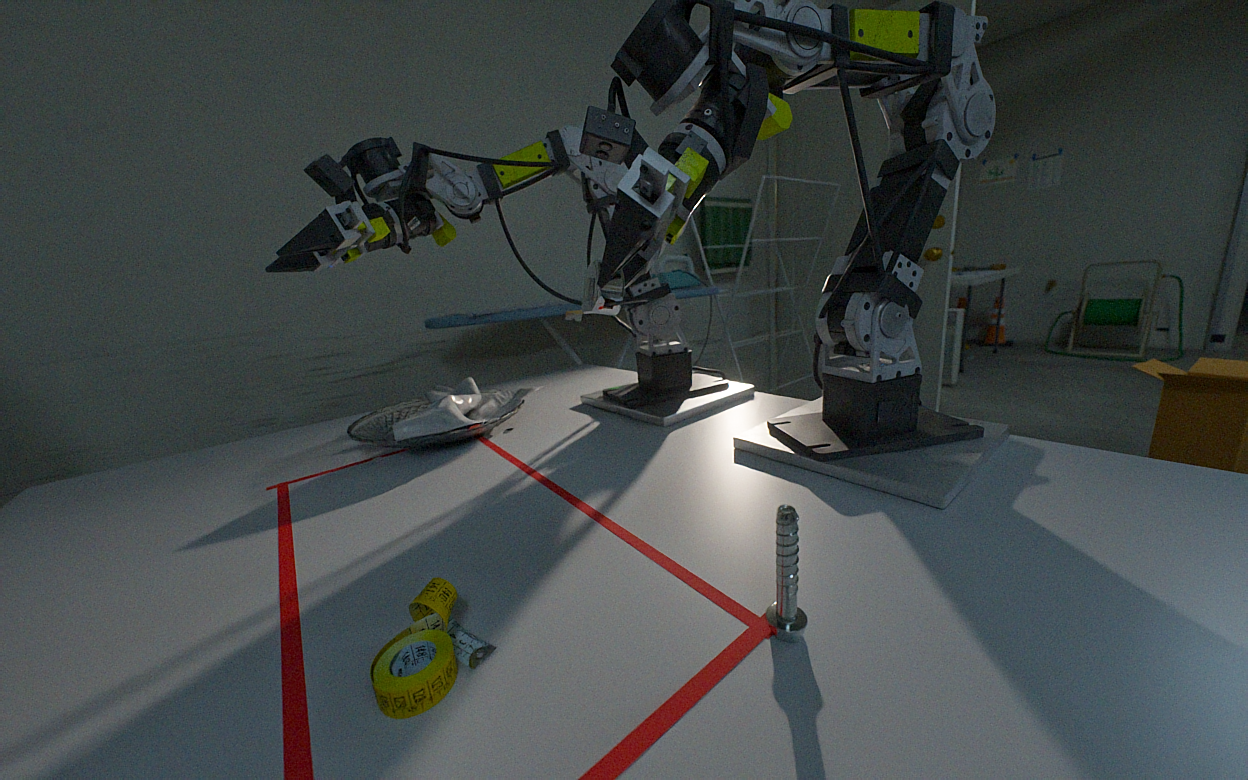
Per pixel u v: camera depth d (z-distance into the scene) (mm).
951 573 321
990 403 2717
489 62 1534
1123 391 2719
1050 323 4133
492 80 1549
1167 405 1626
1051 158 3898
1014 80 3975
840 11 391
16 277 984
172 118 1095
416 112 1419
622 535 405
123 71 1037
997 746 208
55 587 403
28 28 949
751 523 406
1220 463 1538
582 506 464
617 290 376
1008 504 400
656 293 747
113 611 362
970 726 218
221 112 1147
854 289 486
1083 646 255
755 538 383
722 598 317
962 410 2642
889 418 505
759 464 526
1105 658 246
